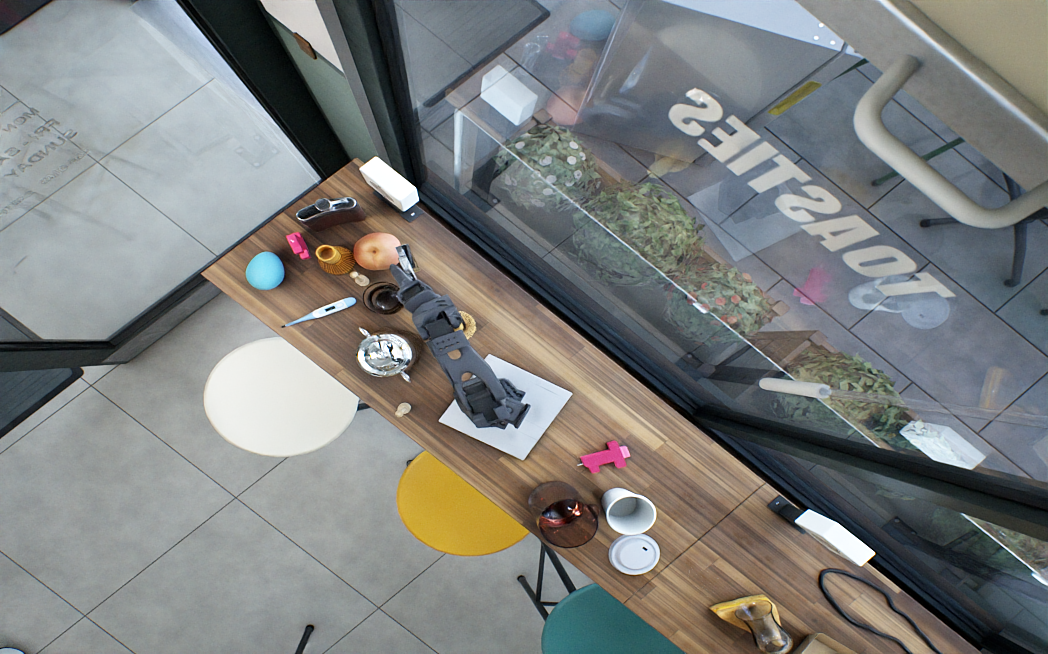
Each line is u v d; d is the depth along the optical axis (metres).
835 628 1.185
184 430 2.032
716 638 1.168
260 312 1.136
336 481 2.058
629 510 1.153
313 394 1.423
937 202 0.218
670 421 1.180
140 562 2.005
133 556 2.004
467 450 1.151
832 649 1.182
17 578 1.977
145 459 2.019
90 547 1.996
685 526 1.173
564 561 2.099
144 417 2.025
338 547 2.050
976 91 0.211
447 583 2.069
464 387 1.034
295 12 0.838
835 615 1.186
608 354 1.665
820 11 0.225
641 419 1.176
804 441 1.139
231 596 2.020
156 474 2.020
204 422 2.037
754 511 1.184
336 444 2.063
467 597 2.071
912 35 0.209
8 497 1.985
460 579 2.072
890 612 1.193
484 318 1.164
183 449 2.029
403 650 2.050
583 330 1.648
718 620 1.170
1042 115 0.208
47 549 1.987
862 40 0.224
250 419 1.410
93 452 2.009
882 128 0.214
